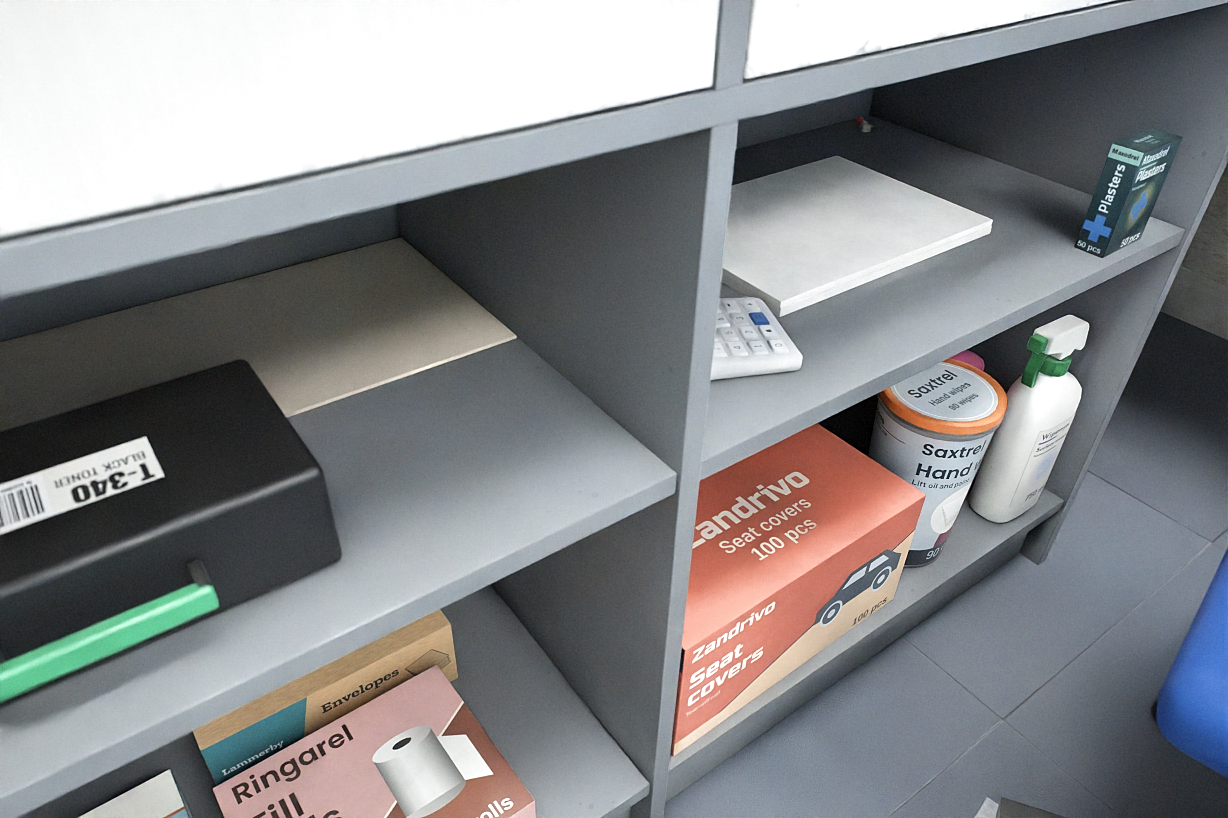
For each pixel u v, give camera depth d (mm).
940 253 850
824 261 799
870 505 885
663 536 627
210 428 493
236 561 465
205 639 466
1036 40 569
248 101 305
